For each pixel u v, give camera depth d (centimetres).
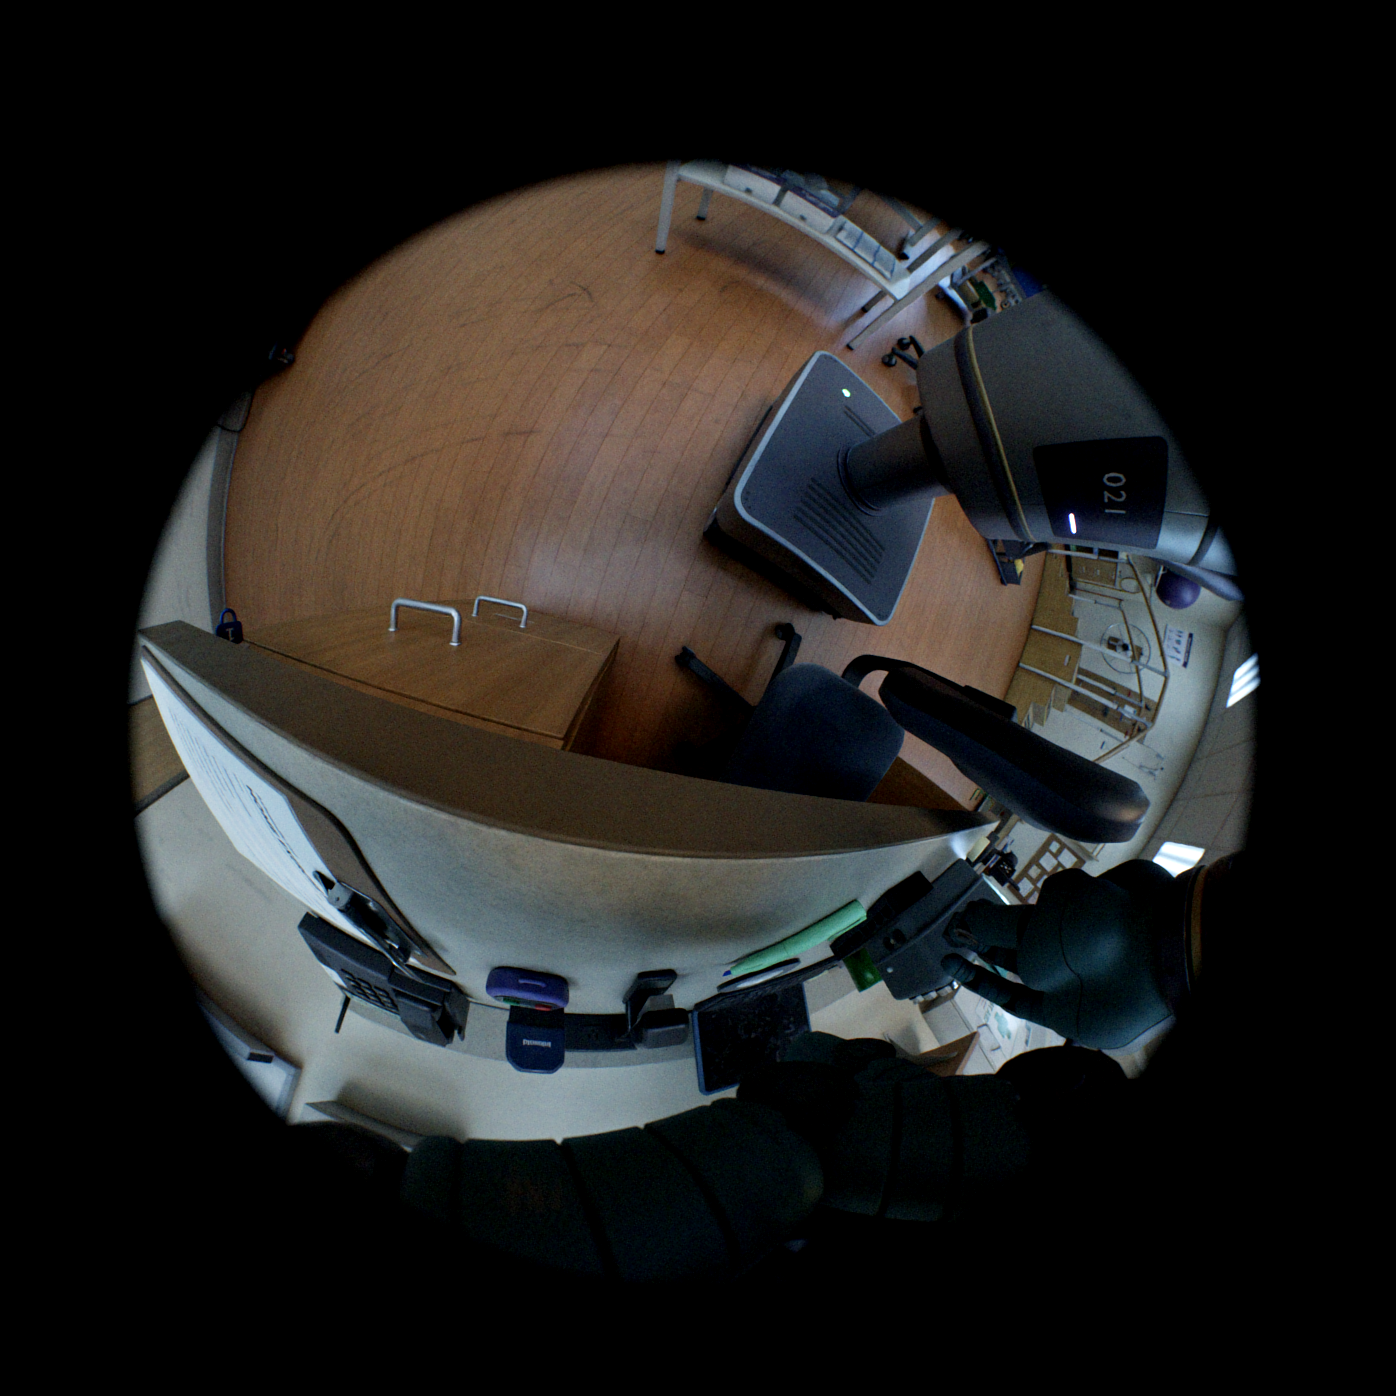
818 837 9.1
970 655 108.2
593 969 10.7
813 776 49.5
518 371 22.2
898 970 21.1
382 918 5.6
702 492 55.6
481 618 31.1
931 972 15.7
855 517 40.9
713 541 63.2
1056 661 93.6
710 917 8.9
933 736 18.1
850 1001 40.7
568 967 10.2
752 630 77.9
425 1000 8.9
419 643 15.6
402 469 25.7
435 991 10.3
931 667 103.3
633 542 59.3
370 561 35.1
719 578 68.6
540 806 5.9
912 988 17.6
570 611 64.2
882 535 43.6
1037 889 142.4
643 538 59.3
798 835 8.9
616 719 82.1
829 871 9.4
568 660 26.6
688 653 72.5
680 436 45.9
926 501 39.4
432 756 5.3
